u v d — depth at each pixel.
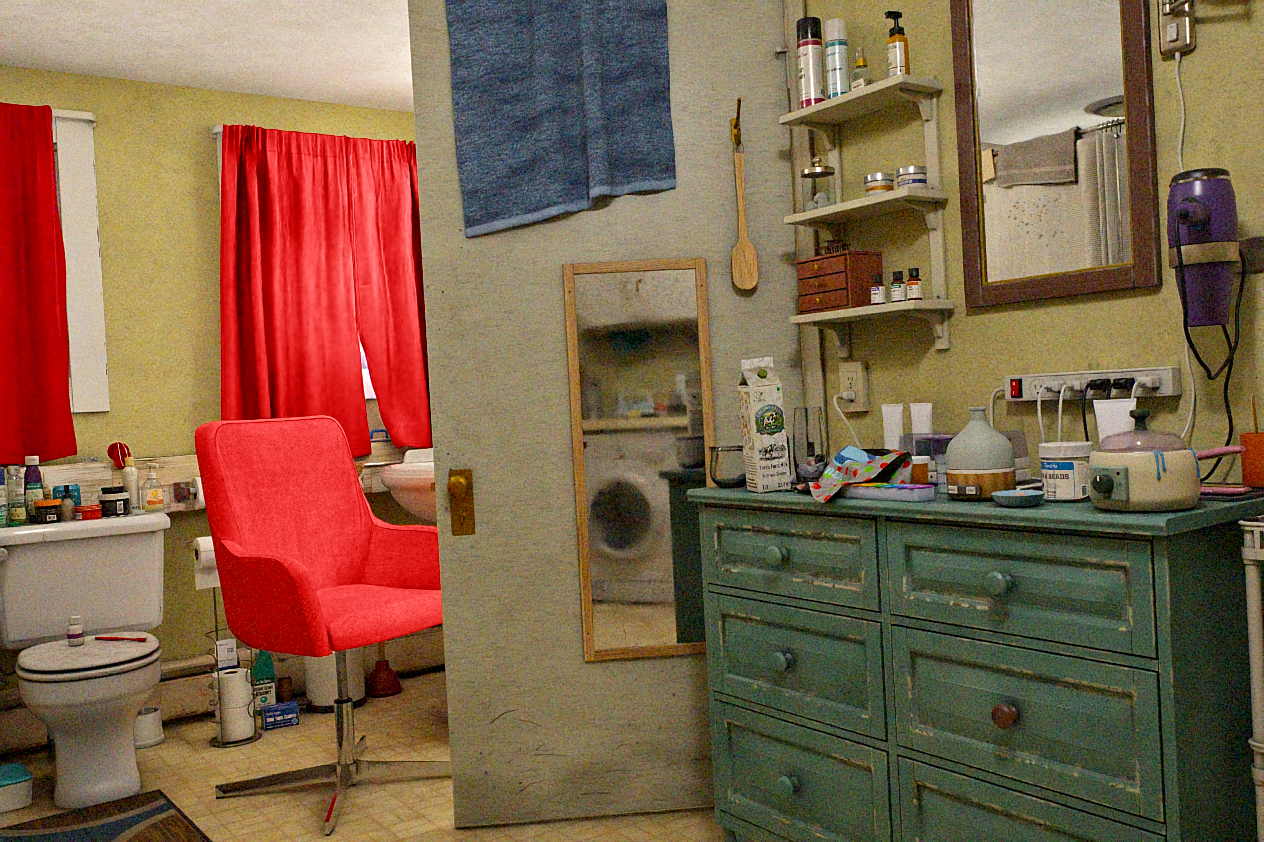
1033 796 1.686
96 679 2.821
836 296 2.397
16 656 3.234
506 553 2.623
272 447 3.039
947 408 2.326
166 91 3.744
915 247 2.373
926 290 2.355
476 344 2.613
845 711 1.999
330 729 3.531
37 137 3.428
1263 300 1.792
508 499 2.622
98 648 2.957
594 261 2.631
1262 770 1.513
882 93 2.282
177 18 3.143
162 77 3.671
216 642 3.505
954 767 1.805
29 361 3.431
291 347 3.895
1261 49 1.774
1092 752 1.596
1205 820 1.534
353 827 2.684
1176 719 1.495
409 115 4.263
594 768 2.644
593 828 2.597
